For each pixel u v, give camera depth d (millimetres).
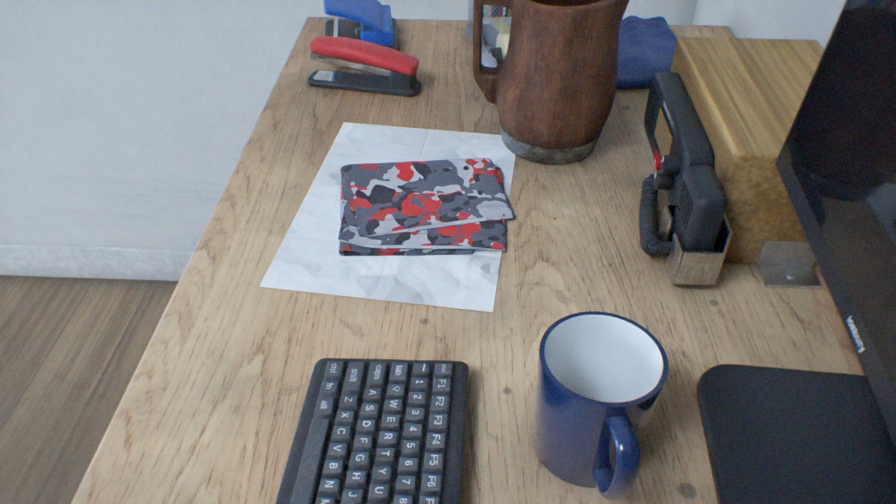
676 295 646
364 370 553
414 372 546
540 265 677
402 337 605
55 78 1434
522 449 521
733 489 484
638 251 693
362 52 907
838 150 478
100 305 1695
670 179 688
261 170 798
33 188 1609
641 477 504
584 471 484
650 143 780
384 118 887
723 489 484
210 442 525
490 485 499
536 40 725
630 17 1094
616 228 721
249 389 562
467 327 615
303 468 485
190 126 1490
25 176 1589
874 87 443
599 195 764
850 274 442
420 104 915
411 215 720
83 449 1391
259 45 1371
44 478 1342
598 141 848
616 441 428
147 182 1585
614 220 731
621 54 1009
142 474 504
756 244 663
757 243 662
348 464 493
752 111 659
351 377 545
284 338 604
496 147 835
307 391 546
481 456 517
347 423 515
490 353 592
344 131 861
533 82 748
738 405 537
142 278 1758
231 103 1452
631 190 771
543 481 501
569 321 495
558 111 751
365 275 664
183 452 518
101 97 1457
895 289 394
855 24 477
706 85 697
